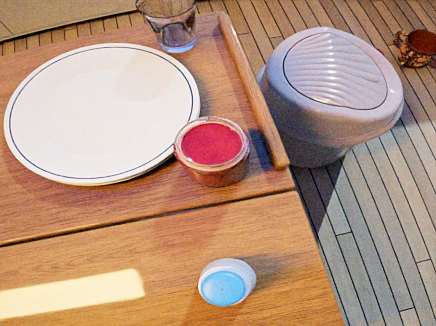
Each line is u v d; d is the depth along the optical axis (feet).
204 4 4.549
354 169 3.973
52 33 4.417
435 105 4.202
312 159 3.524
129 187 1.472
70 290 1.367
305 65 2.497
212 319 1.355
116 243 1.415
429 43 4.122
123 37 1.664
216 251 1.416
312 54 2.517
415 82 4.280
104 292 1.369
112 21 4.466
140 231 1.428
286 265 1.409
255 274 1.399
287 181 1.487
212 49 1.647
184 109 1.479
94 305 1.356
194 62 1.627
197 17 1.699
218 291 1.036
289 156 3.638
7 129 1.442
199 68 1.619
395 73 2.780
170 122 1.471
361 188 3.920
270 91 2.576
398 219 3.838
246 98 1.581
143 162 1.414
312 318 1.363
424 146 4.060
